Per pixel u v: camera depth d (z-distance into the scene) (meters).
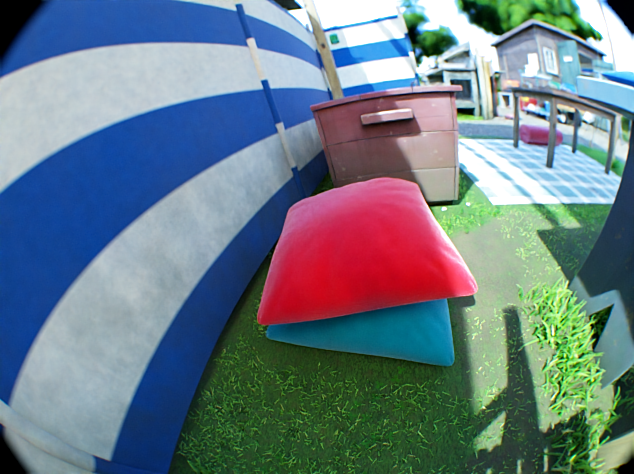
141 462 0.131
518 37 1.782
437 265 0.247
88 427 0.087
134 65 0.195
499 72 1.622
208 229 0.430
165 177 0.321
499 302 0.350
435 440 0.205
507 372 0.238
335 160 0.664
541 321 0.269
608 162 0.420
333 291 0.274
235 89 0.480
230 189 0.495
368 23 1.002
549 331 0.236
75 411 0.082
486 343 0.299
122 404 0.165
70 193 0.147
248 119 0.546
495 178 0.746
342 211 0.325
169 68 0.275
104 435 0.104
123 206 0.242
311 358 0.393
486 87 1.763
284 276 0.303
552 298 0.288
